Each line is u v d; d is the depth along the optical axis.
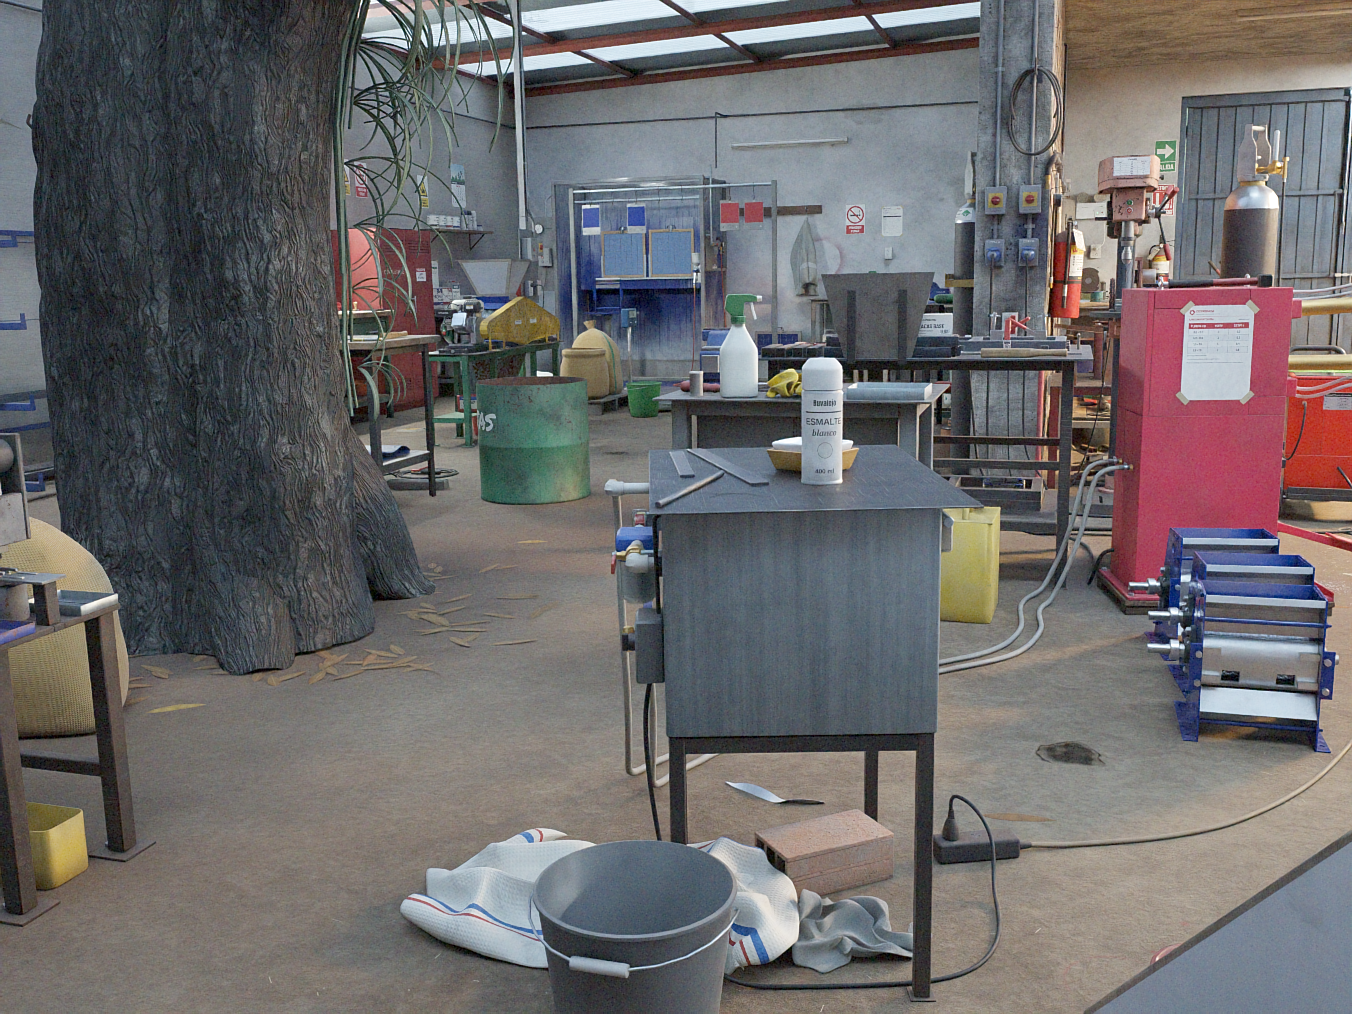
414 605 4.415
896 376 13.089
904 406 3.223
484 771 2.918
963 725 3.152
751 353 3.318
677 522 1.835
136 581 3.893
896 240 12.944
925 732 1.890
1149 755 2.936
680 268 13.428
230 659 3.696
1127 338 4.211
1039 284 6.161
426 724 3.233
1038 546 5.154
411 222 11.854
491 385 6.271
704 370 3.661
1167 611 3.418
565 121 13.772
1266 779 2.786
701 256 12.666
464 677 3.608
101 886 2.396
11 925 2.256
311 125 3.745
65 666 3.132
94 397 3.864
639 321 13.911
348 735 3.166
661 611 1.962
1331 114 11.707
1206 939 1.248
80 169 3.709
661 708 3.318
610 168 13.714
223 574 3.817
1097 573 4.482
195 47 3.568
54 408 4.061
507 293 9.091
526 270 9.249
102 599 2.428
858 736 1.896
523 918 2.198
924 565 1.844
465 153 12.852
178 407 3.863
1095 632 3.929
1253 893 2.284
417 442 8.821
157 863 2.487
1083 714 3.213
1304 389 4.176
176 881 2.410
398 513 4.524
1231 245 5.751
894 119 12.739
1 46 7.278
